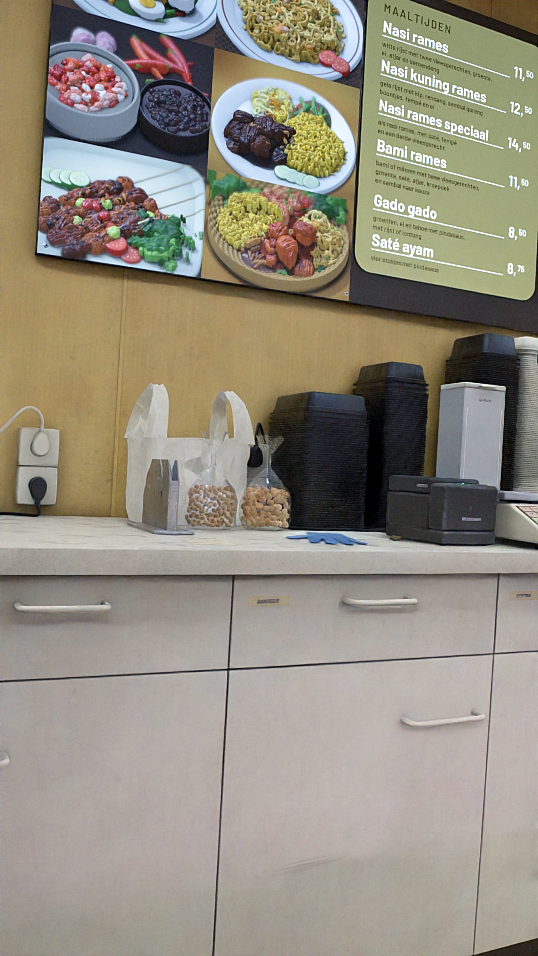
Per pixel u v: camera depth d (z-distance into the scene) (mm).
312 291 2027
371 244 2088
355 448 1844
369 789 1420
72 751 1199
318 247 2030
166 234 1864
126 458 1865
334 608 1379
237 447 1777
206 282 1933
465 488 1579
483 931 1540
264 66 1953
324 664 1379
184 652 1268
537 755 1582
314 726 1370
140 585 1235
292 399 1893
